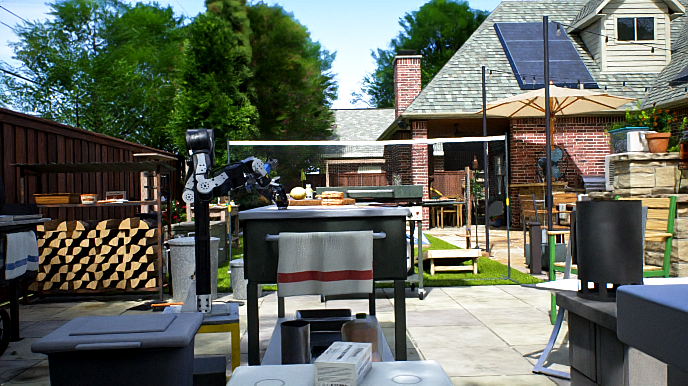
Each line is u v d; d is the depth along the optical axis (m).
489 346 3.721
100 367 1.600
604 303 1.791
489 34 17.491
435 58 40.535
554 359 3.408
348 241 2.238
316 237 2.232
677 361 0.309
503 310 4.828
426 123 15.049
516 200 15.115
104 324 1.737
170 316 1.833
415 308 4.987
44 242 5.544
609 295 1.922
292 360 2.405
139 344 1.569
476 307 4.976
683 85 13.819
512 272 6.920
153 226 5.781
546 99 6.305
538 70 15.929
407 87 18.415
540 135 15.137
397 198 5.353
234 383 1.753
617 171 4.844
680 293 0.340
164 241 6.940
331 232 2.243
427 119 15.019
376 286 6.143
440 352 3.607
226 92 12.927
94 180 8.080
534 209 8.104
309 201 3.205
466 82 15.700
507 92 15.395
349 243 2.238
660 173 4.651
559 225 8.763
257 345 2.314
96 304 5.501
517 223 15.113
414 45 40.323
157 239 5.941
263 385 1.729
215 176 2.289
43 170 5.833
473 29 40.796
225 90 13.184
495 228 15.200
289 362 2.409
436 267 6.870
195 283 2.504
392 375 1.797
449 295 5.579
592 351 1.810
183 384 1.673
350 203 3.216
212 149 2.488
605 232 1.815
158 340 1.593
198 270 2.515
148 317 1.825
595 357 1.797
